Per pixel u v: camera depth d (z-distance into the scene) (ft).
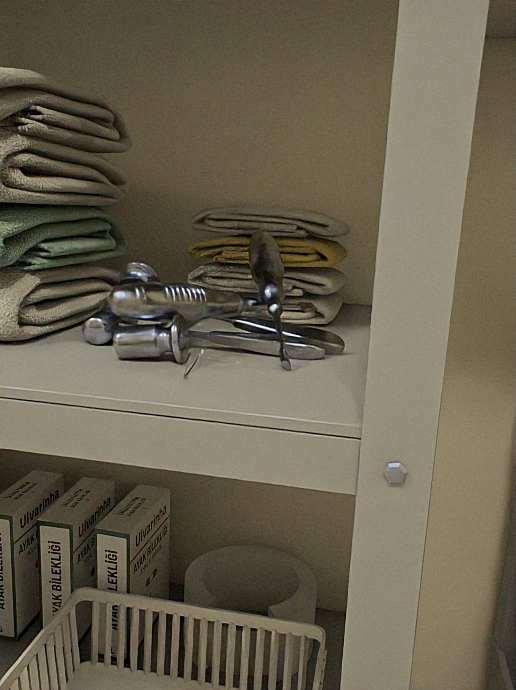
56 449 1.191
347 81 2.313
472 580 2.625
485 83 2.219
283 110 2.383
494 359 2.413
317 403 1.163
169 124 2.487
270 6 2.315
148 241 2.610
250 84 2.389
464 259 2.359
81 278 1.838
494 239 2.321
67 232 1.733
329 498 2.684
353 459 1.068
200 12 2.372
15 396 1.185
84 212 1.841
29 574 2.528
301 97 2.359
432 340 0.987
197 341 1.649
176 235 2.579
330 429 1.065
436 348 0.988
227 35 2.369
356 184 2.384
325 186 2.410
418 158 0.934
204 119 2.454
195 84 2.433
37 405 1.179
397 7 2.227
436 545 2.626
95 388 1.195
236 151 2.454
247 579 2.708
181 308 1.420
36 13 2.506
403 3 0.895
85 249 1.784
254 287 1.927
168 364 1.398
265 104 2.393
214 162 2.481
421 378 1.004
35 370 1.301
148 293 1.369
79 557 2.402
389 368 1.011
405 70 0.913
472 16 0.881
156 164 2.533
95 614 2.265
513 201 2.280
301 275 1.909
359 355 1.571
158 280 1.642
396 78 0.918
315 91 2.344
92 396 1.153
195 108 2.452
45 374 1.275
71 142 1.724
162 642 2.230
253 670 2.294
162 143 2.509
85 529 2.434
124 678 2.283
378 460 1.048
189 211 2.545
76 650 2.250
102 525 2.315
